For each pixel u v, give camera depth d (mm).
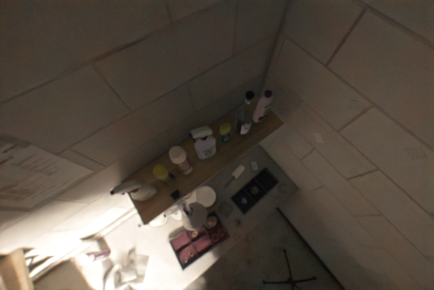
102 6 336
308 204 1411
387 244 926
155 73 522
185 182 878
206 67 635
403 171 643
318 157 987
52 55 346
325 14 565
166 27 440
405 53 464
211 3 464
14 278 723
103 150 633
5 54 306
